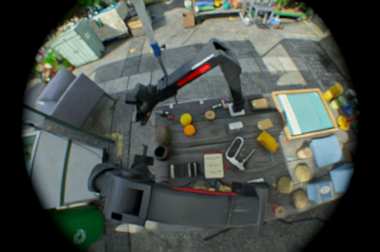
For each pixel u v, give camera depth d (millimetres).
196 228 501
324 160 509
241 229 1066
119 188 146
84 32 1861
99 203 1298
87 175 1102
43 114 702
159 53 621
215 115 699
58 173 797
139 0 368
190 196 166
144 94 428
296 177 524
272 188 525
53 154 784
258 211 175
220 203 169
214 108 716
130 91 1887
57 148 829
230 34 2185
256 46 1989
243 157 599
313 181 501
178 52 2108
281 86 1623
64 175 847
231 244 1019
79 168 1022
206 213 161
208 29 2318
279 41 2010
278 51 1902
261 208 173
